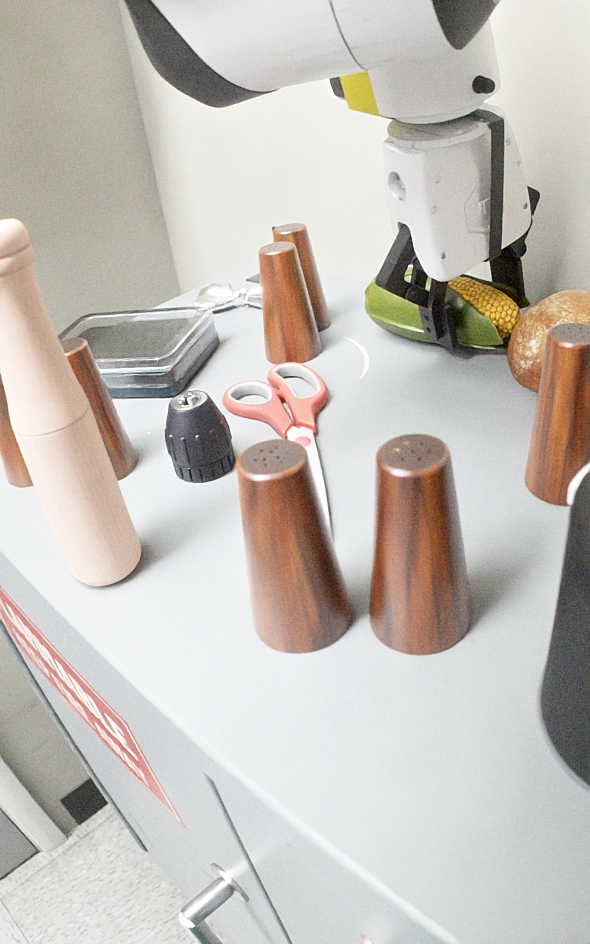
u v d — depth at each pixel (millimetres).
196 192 851
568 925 189
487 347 524
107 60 789
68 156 801
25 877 1072
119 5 770
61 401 318
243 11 283
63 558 404
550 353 342
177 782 389
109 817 1175
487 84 364
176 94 783
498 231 460
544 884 204
